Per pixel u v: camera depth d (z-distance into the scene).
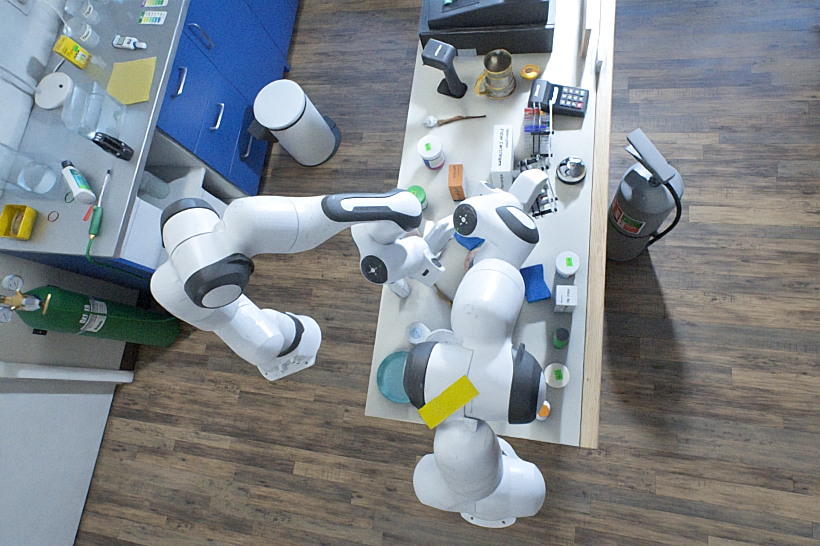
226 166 2.358
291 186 2.700
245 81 2.455
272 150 2.789
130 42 1.945
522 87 1.540
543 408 1.177
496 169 1.295
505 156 1.299
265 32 2.594
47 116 1.977
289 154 2.757
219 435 2.428
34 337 2.093
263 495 2.304
